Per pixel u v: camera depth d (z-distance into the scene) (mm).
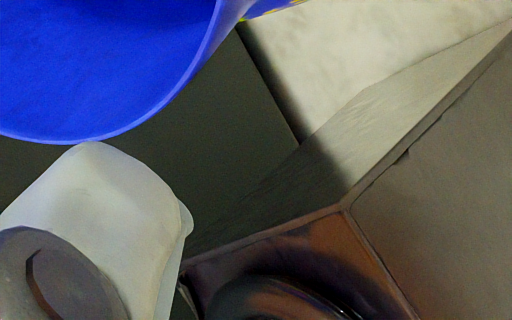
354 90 297
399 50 282
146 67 167
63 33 182
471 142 222
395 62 285
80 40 180
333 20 290
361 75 293
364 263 203
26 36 182
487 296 214
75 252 91
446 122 220
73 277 87
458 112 222
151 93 156
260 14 175
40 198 101
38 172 257
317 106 307
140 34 177
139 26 181
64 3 189
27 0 188
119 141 272
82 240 95
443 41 273
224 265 226
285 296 209
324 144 251
